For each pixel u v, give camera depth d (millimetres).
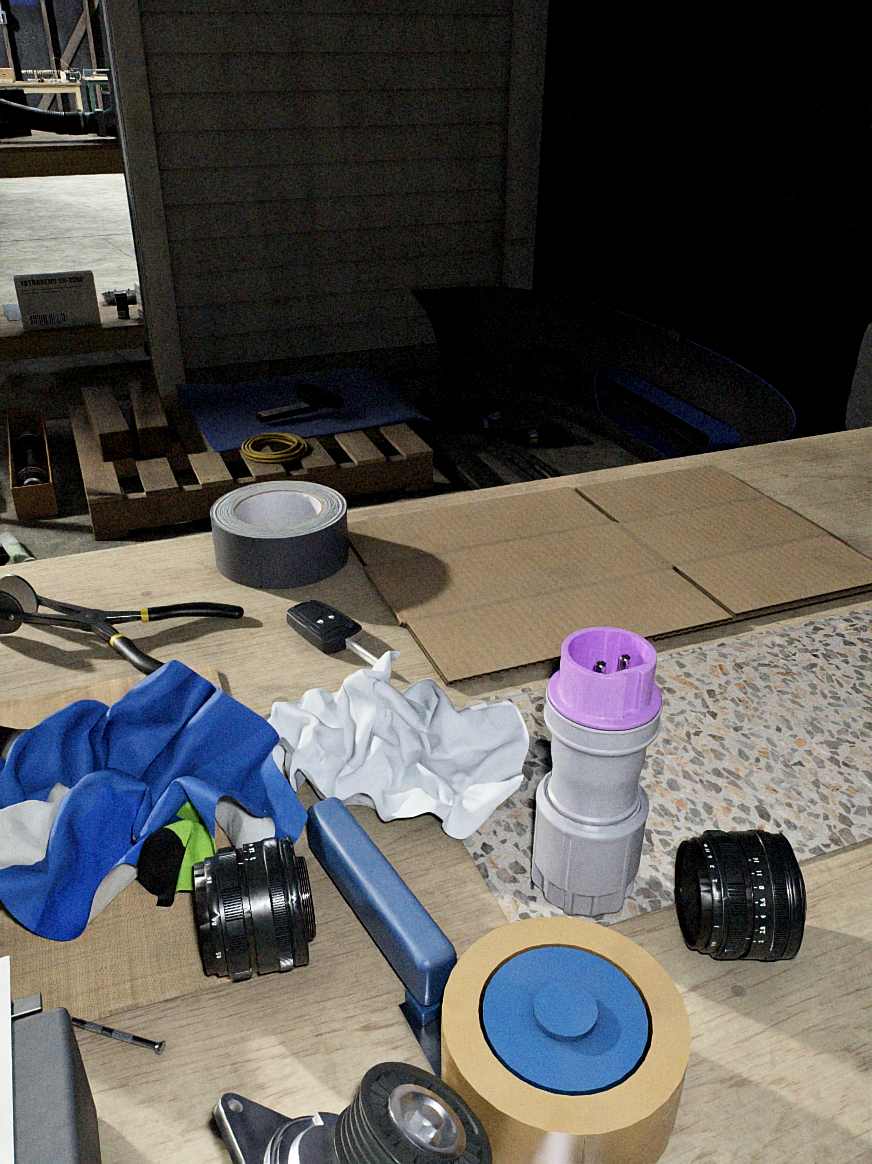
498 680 739
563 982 437
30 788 584
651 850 584
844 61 5135
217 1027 481
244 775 604
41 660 759
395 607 817
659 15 6480
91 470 2795
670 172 6465
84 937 523
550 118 8020
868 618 816
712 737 678
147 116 3178
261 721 602
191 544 930
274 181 3425
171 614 799
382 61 3374
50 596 844
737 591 842
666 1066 406
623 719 466
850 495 1035
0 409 3602
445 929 534
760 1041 476
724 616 806
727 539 928
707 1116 443
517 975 444
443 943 470
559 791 505
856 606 836
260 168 3392
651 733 475
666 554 901
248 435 3028
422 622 796
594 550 907
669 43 6427
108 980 500
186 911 539
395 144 3516
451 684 733
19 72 10011
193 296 3503
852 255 5322
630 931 534
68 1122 363
